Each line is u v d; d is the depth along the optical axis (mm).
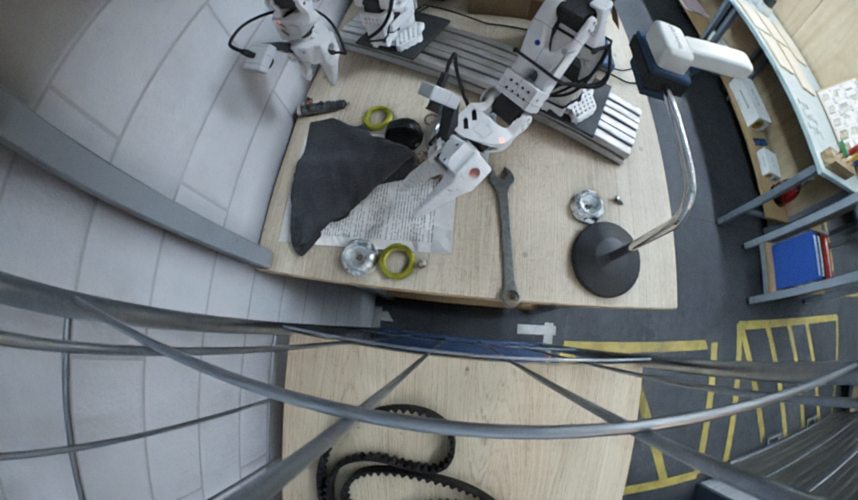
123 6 135
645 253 467
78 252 155
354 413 104
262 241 485
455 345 1134
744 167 1516
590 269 444
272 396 105
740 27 1351
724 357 1214
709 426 1119
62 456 86
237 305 439
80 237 157
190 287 330
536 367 473
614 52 593
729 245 1376
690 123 1597
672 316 1291
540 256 470
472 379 471
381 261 463
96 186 151
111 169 166
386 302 1347
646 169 509
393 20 483
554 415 450
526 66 304
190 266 330
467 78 526
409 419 104
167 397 267
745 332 1239
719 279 1328
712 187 1473
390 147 485
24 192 86
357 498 414
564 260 467
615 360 436
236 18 316
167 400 265
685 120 1602
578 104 478
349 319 1017
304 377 472
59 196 127
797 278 947
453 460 434
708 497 895
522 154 517
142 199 210
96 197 175
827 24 562
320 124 542
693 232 1402
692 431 1123
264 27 387
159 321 210
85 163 135
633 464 1106
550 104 445
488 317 1322
